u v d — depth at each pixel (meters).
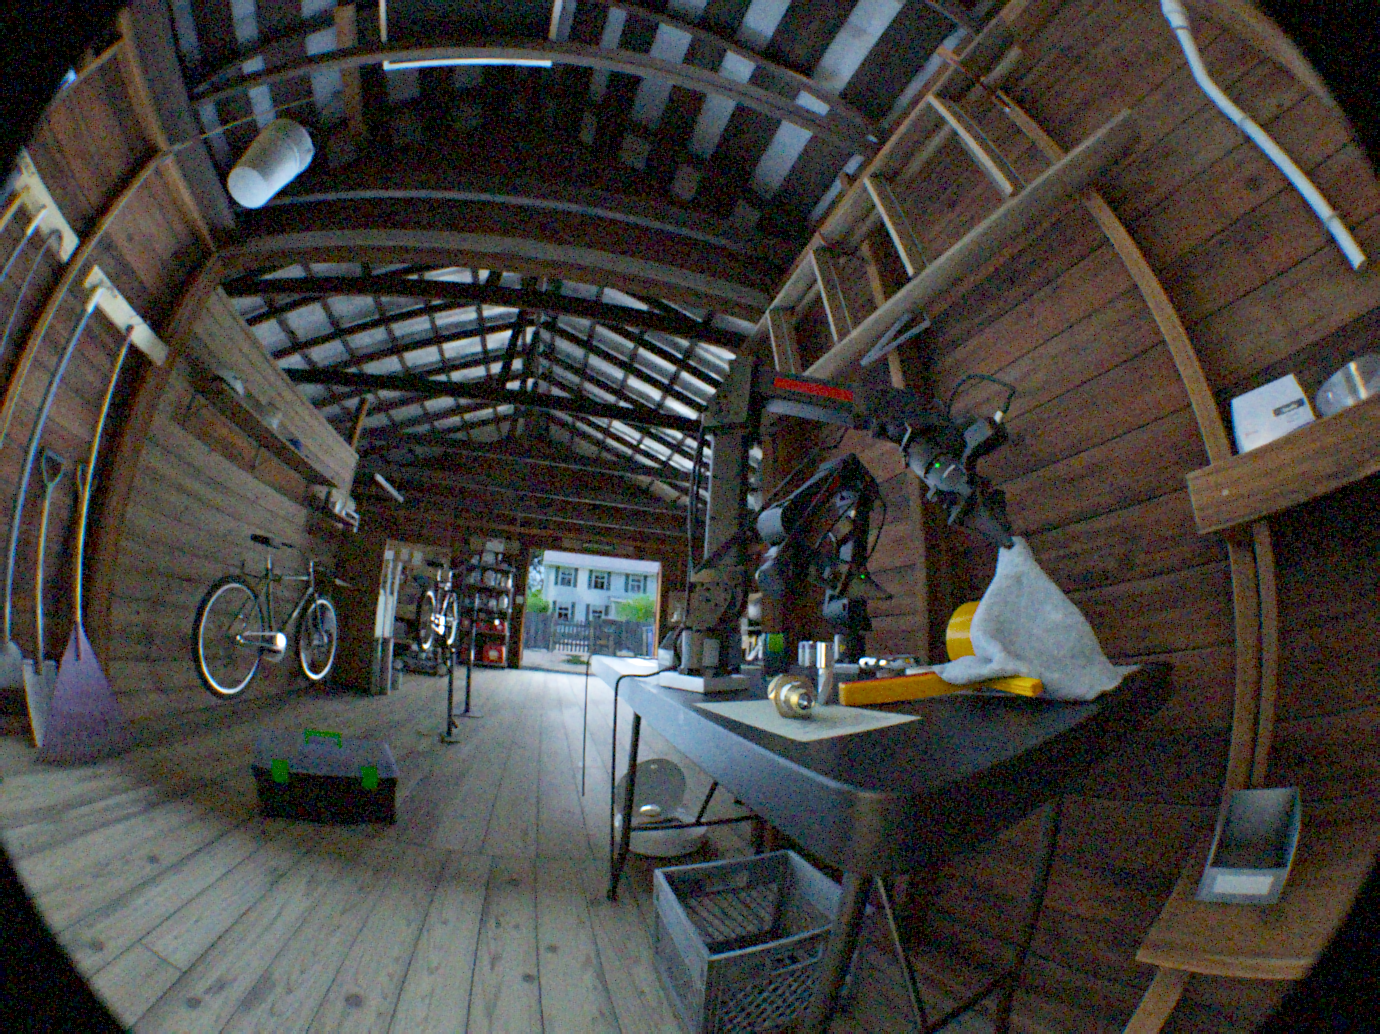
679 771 1.546
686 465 6.857
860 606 0.785
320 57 0.485
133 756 0.468
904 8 0.641
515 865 1.017
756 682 0.634
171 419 0.984
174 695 0.972
